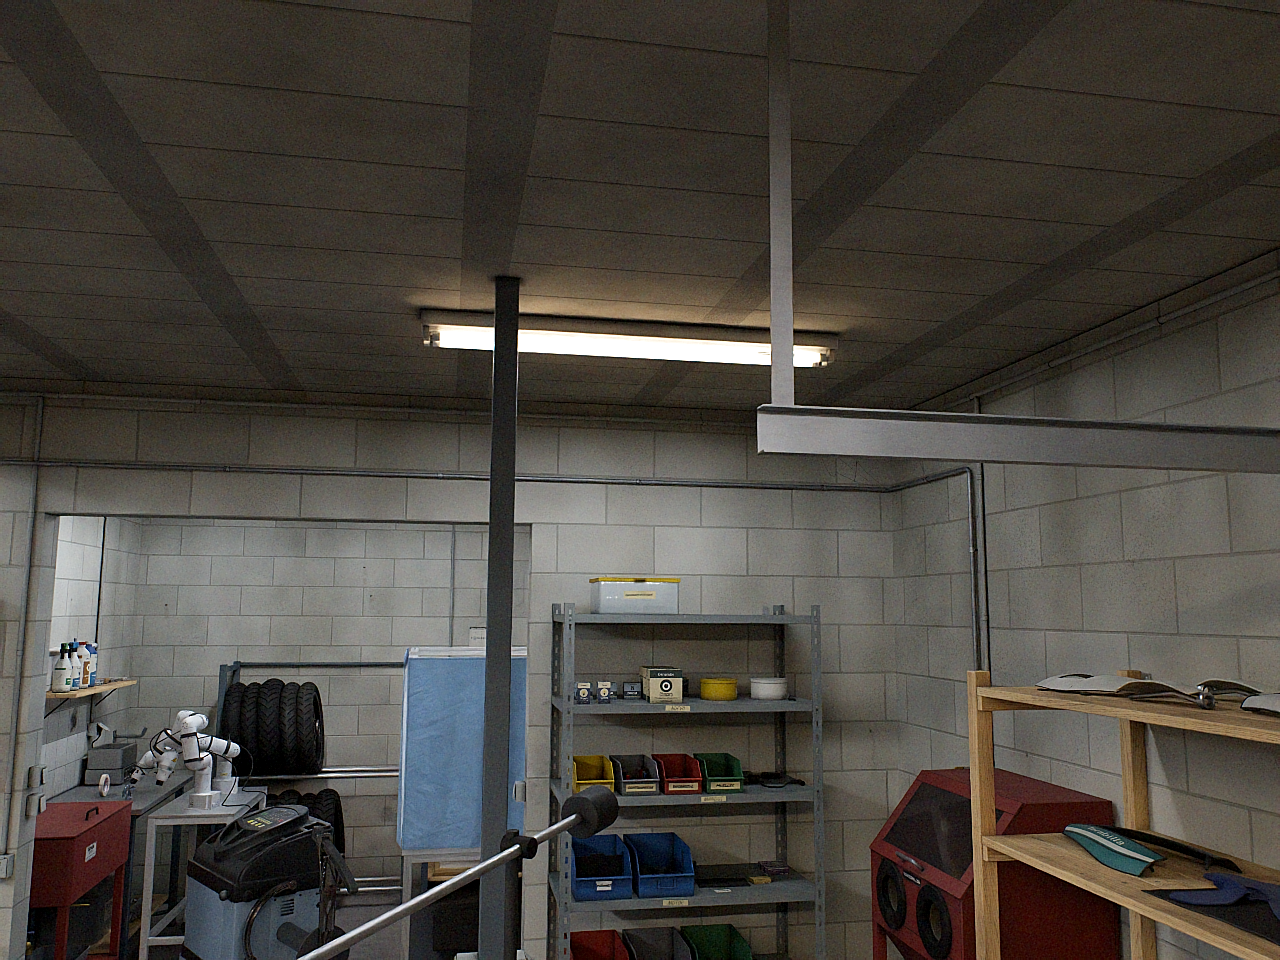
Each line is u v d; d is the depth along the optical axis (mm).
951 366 3464
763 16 1433
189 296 2741
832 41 1494
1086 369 3025
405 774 4480
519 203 2098
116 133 1800
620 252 2382
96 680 5548
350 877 3476
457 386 3827
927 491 4010
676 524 4143
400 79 1610
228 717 6098
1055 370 3181
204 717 5339
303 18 1445
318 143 1834
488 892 2369
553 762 3927
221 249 2380
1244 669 2392
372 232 2266
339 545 6915
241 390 3883
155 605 6648
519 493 4037
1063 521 3115
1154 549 2710
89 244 2353
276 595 6798
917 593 4069
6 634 3626
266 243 2339
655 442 4169
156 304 2816
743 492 4214
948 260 2421
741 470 4224
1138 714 2026
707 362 3431
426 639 6947
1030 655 3269
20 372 3647
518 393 3944
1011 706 2636
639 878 3524
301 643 6790
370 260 2448
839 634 4216
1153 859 2218
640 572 4090
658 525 4128
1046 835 2608
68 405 3760
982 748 2630
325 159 1899
